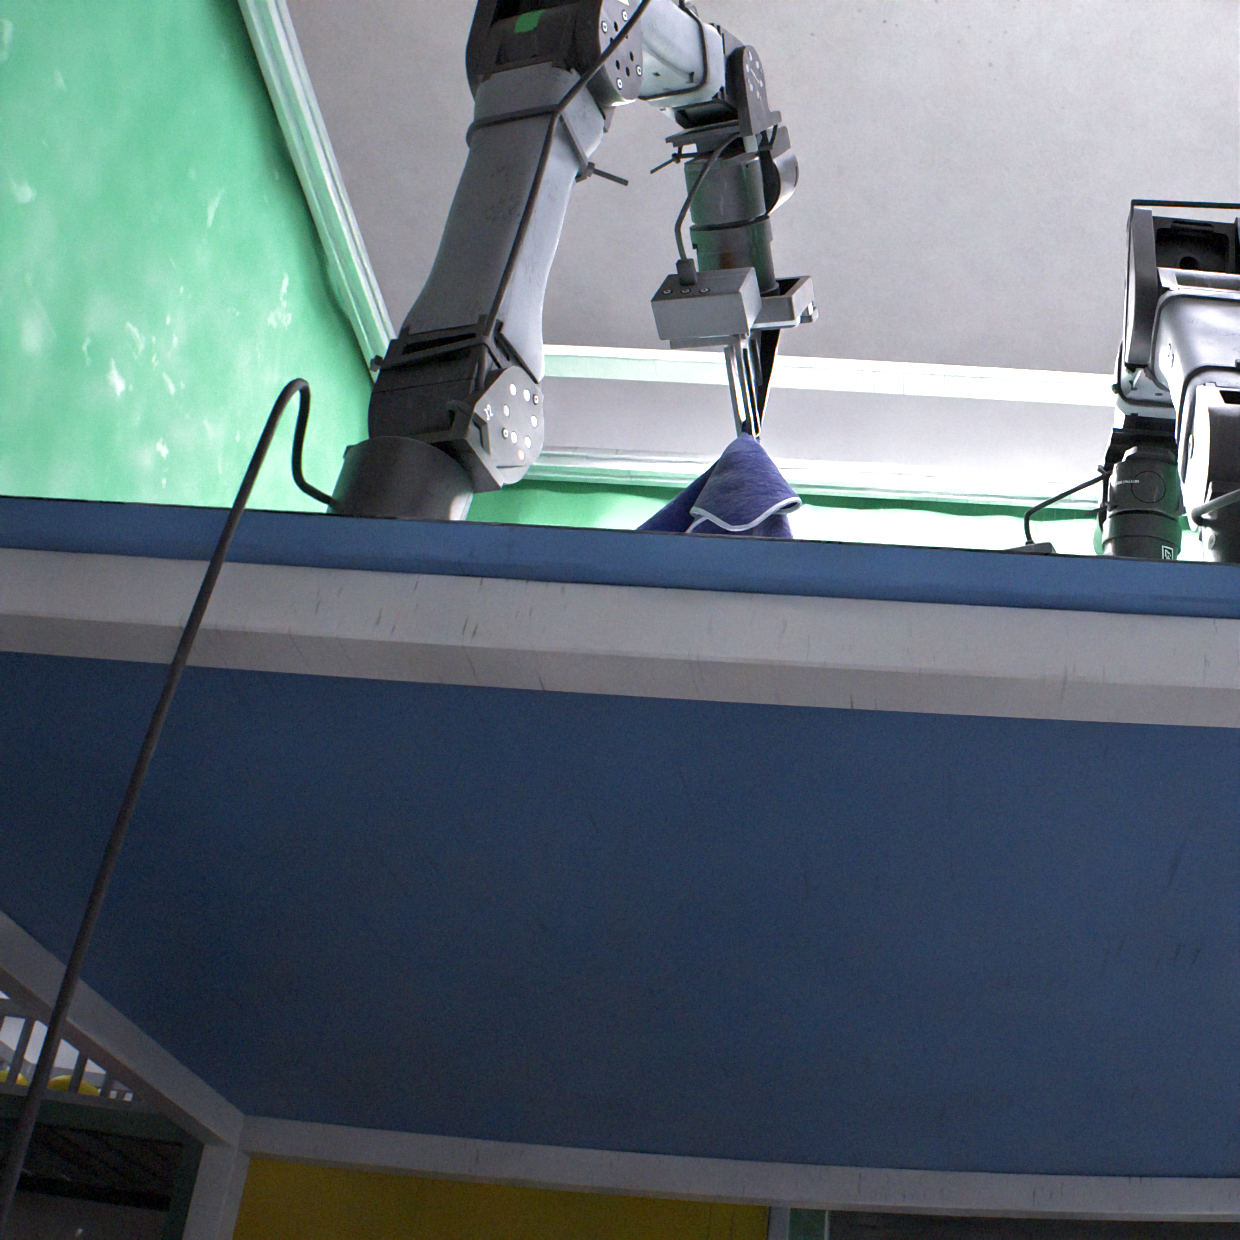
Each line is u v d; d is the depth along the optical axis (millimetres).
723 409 2860
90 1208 1905
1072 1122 1199
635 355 1661
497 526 609
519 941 915
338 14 2273
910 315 2834
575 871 830
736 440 1151
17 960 930
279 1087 1201
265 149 1348
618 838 795
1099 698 616
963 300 2804
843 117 2470
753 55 1112
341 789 759
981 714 626
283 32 1279
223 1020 1068
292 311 1439
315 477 1520
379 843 809
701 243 1129
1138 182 2583
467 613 595
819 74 2401
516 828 789
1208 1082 1115
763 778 740
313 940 928
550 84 817
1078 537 1811
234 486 1346
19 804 787
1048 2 2298
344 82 2379
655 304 1063
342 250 1481
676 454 1781
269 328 1385
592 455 1771
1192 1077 1105
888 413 2890
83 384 1070
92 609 577
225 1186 1237
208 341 1272
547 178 799
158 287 1168
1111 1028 1019
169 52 1154
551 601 602
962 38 2350
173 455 1219
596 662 597
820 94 2432
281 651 593
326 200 1427
